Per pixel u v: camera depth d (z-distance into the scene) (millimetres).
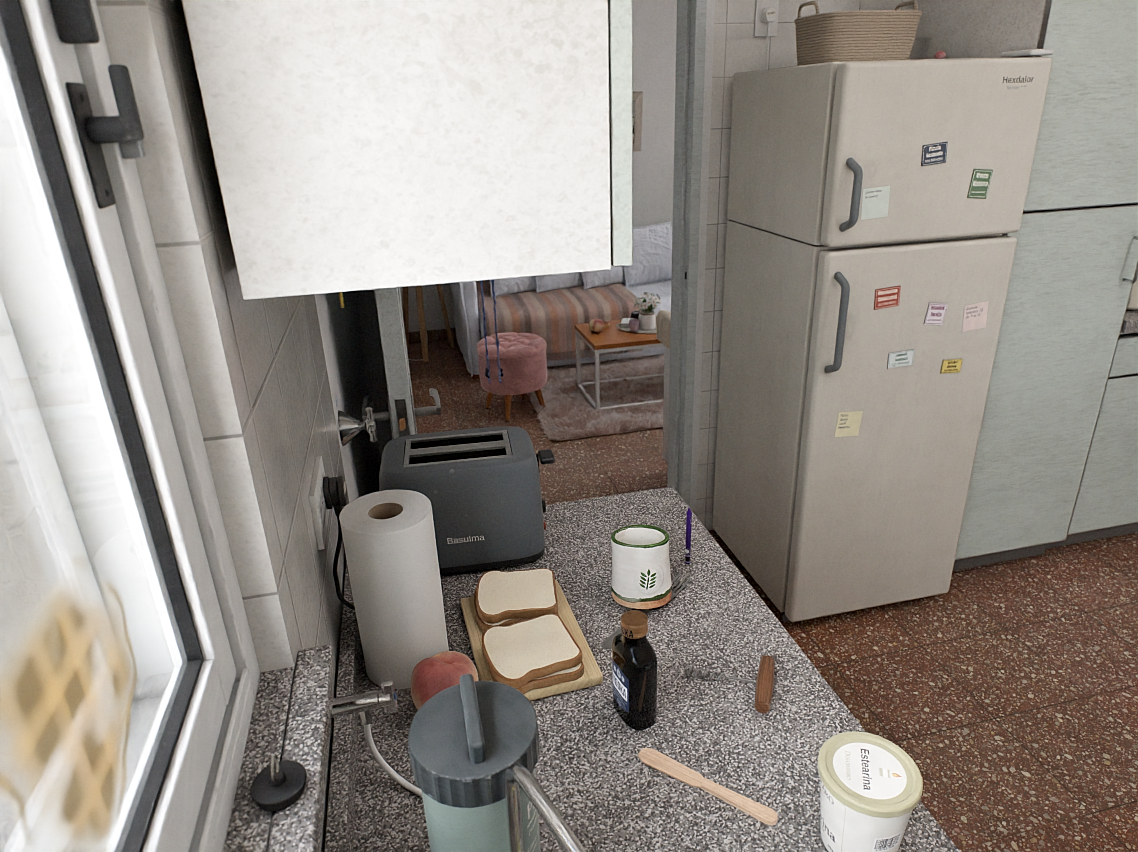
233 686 621
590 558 1210
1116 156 2101
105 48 468
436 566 937
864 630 2379
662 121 5334
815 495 2181
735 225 2395
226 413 576
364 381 2161
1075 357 2337
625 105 591
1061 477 2516
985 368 2153
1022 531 2568
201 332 550
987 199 1949
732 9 2258
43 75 410
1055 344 2299
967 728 1998
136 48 477
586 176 603
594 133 592
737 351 2492
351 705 756
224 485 597
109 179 462
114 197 466
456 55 548
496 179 587
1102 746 1929
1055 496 2543
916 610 2462
